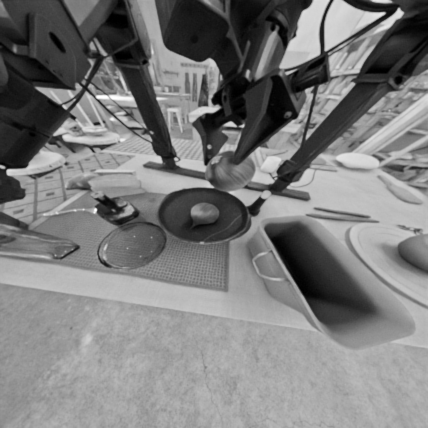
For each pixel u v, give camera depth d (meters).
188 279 0.258
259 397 0.568
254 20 0.106
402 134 1.667
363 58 2.342
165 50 3.869
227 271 0.274
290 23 0.108
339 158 0.742
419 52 0.171
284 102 0.107
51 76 0.117
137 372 0.594
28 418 0.499
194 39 0.097
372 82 0.208
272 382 0.600
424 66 0.181
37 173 1.224
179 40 0.098
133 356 0.628
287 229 0.277
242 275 0.273
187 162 0.650
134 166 0.583
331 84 3.013
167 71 4.215
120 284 0.246
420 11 0.160
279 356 0.660
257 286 0.259
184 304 0.230
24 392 0.538
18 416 0.500
